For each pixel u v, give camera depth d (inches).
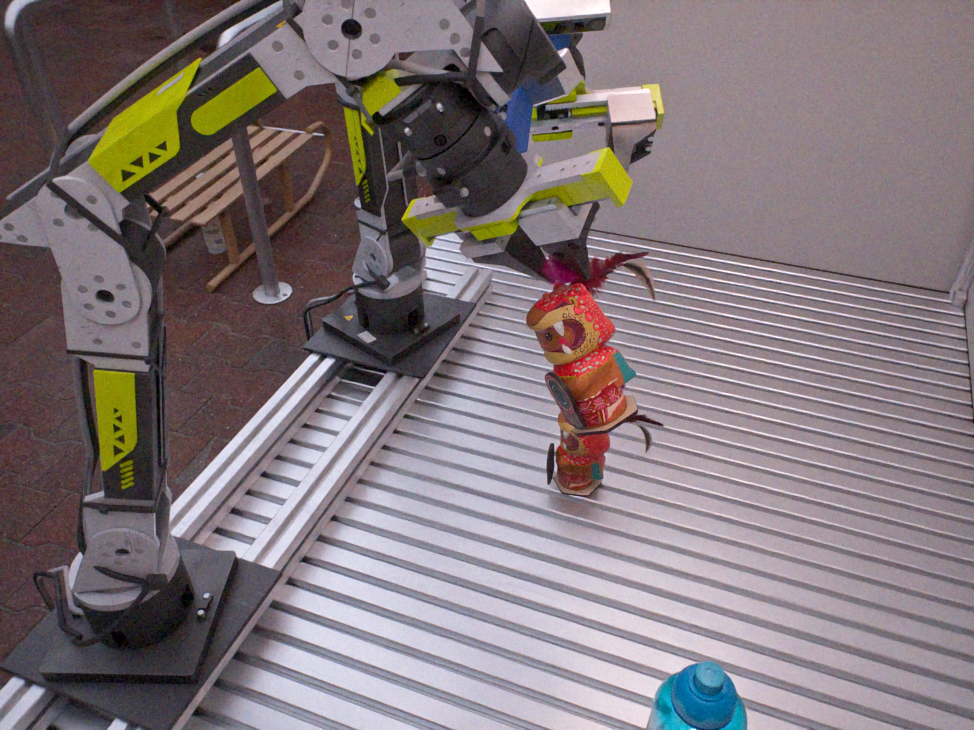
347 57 19.09
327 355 45.56
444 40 19.14
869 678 32.14
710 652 33.03
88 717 31.09
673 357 48.35
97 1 207.89
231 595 33.09
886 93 47.64
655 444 42.61
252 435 40.99
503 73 20.08
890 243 52.57
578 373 25.07
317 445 42.48
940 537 37.97
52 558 71.99
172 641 30.81
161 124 19.48
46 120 100.25
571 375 25.20
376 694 31.71
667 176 55.32
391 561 37.03
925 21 44.91
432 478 40.65
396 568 36.33
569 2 25.67
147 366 23.87
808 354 48.09
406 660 32.83
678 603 34.83
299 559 36.44
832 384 45.96
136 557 28.34
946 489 39.79
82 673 29.85
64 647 30.65
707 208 55.62
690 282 54.15
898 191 50.55
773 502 39.20
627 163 27.41
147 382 24.04
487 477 41.08
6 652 64.88
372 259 43.32
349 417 44.22
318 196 124.89
